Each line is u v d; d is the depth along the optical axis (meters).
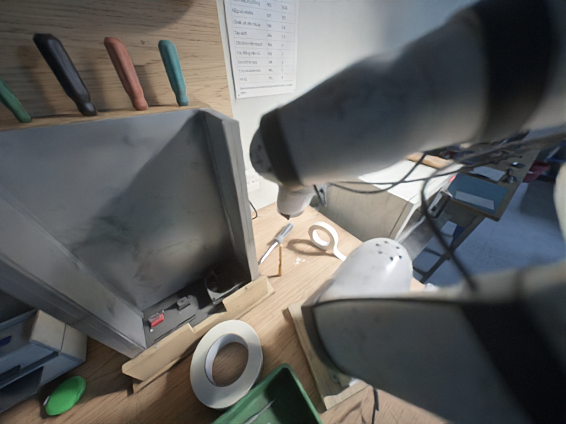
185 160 0.297
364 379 0.139
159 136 0.260
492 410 0.072
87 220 0.259
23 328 0.316
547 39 0.079
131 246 0.314
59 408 0.318
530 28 0.081
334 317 0.151
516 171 1.261
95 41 0.302
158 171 0.282
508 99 0.092
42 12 0.262
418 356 0.092
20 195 0.209
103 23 0.298
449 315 0.082
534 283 0.066
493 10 0.088
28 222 0.211
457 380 0.079
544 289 0.063
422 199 0.122
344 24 0.590
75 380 0.346
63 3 0.268
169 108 0.359
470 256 1.622
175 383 0.353
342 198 0.772
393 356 0.105
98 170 0.239
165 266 0.376
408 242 0.827
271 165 0.168
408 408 0.329
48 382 0.353
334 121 0.119
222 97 0.456
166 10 0.331
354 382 0.324
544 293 0.062
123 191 0.267
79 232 0.260
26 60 0.273
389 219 0.638
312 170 0.153
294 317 0.430
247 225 0.321
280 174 0.170
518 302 0.061
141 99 0.332
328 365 0.174
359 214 0.733
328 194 0.829
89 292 0.259
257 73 0.502
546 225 1.935
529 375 0.060
